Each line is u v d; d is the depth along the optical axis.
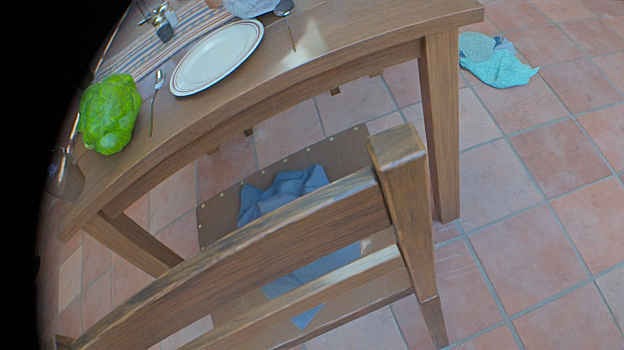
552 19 1.598
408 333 1.112
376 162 0.242
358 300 0.669
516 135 1.342
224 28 0.499
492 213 1.239
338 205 0.267
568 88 1.431
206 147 0.547
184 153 0.525
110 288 1.116
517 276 1.174
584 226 1.232
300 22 0.510
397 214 0.310
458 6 0.517
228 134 0.555
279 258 0.293
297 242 0.285
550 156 1.316
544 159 1.311
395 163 0.242
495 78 1.423
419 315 1.130
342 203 0.267
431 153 0.917
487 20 1.574
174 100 0.461
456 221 1.229
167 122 0.445
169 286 0.236
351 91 1.405
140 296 0.231
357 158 0.762
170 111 0.453
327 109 1.374
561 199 1.261
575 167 1.304
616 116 1.393
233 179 1.271
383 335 1.109
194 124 0.446
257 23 0.494
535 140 1.337
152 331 0.274
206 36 0.520
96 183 0.413
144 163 0.435
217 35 0.496
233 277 0.279
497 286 1.163
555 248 1.206
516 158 1.308
